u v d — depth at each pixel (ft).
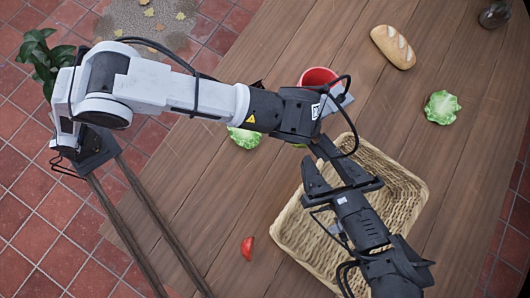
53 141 1.677
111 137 2.214
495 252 4.358
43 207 4.516
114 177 4.665
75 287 4.184
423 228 2.114
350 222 1.375
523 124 2.362
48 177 4.656
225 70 2.489
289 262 2.040
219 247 2.068
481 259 2.052
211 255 2.051
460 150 2.292
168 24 5.534
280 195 2.179
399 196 2.182
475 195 2.187
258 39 2.584
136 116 4.976
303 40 2.585
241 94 1.021
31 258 4.295
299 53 2.545
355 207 1.381
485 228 2.116
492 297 4.169
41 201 4.547
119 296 4.154
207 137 2.310
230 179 2.212
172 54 1.086
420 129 2.342
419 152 2.285
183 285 1.993
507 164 2.260
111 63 0.974
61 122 1.335
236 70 2.490
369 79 2.474
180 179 2.210
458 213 2.147
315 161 2.258
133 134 4.880
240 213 2.138
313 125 1.109
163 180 2.207
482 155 2.281
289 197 2.175
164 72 0.992
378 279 1.163
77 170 2.137
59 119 1.284
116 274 4.240
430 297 1.979
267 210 2.146
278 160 2.258
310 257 2.033
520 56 2.558
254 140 2.269
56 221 4.455
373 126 2.347
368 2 2.715
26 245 4.349
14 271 4.241
